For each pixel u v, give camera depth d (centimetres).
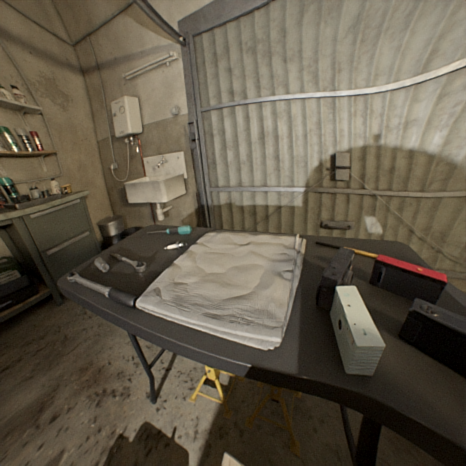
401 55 99.0
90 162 218.3
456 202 113.4
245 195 176.1
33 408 82.2
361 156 127.7
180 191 184.9
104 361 99.1
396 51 99.7
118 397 81.1
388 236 138.7
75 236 158.4
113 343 111.5
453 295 32.2
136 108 176.7
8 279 136.7
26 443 73.7
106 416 74.9
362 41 102.9
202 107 156.4
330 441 62.4
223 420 70.7
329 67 113.4
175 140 181.4
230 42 129.2
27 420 79.3
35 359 102.6
